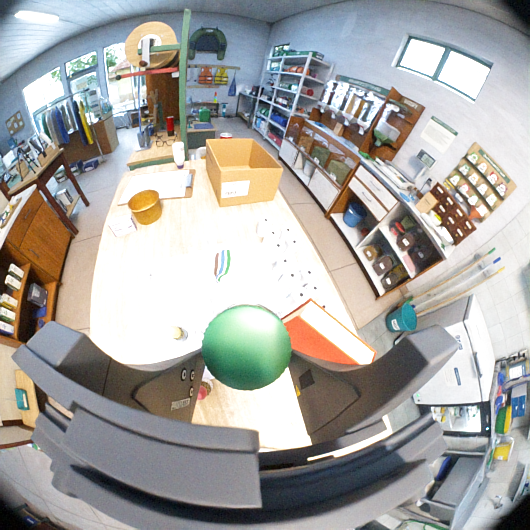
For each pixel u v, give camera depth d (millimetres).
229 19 1440
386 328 1360
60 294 870
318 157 1860
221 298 357
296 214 1957
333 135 1790
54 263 830
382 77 955
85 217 1348
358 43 845
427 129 866
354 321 1354
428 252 1068
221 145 621
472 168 599
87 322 866
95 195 1554
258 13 1245
